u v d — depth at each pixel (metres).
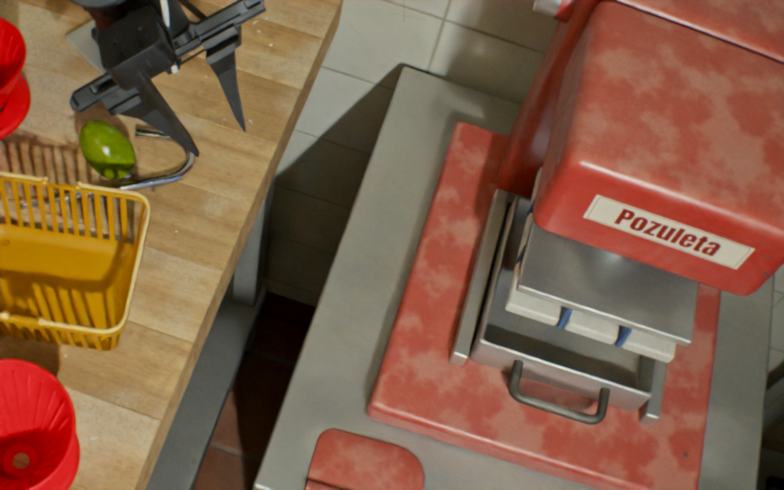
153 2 0.727
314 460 0.935
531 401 0.933
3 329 0.867
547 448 0.948
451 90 1.202
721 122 0.755
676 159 0.727
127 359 0.879
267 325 1.906
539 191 0.786
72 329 0.802
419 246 1.044
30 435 0.812
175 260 0.938
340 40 1.233
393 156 1.137
